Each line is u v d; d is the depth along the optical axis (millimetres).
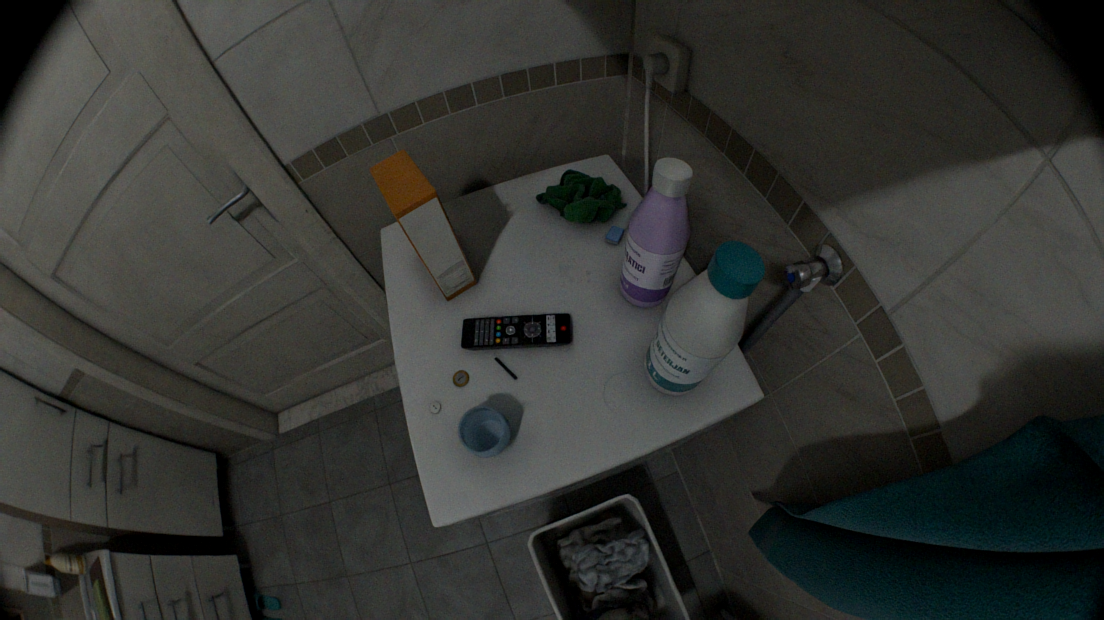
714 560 1091
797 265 324
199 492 1055
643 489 1219
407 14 334
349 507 1259
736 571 914
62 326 323
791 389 492
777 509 539
